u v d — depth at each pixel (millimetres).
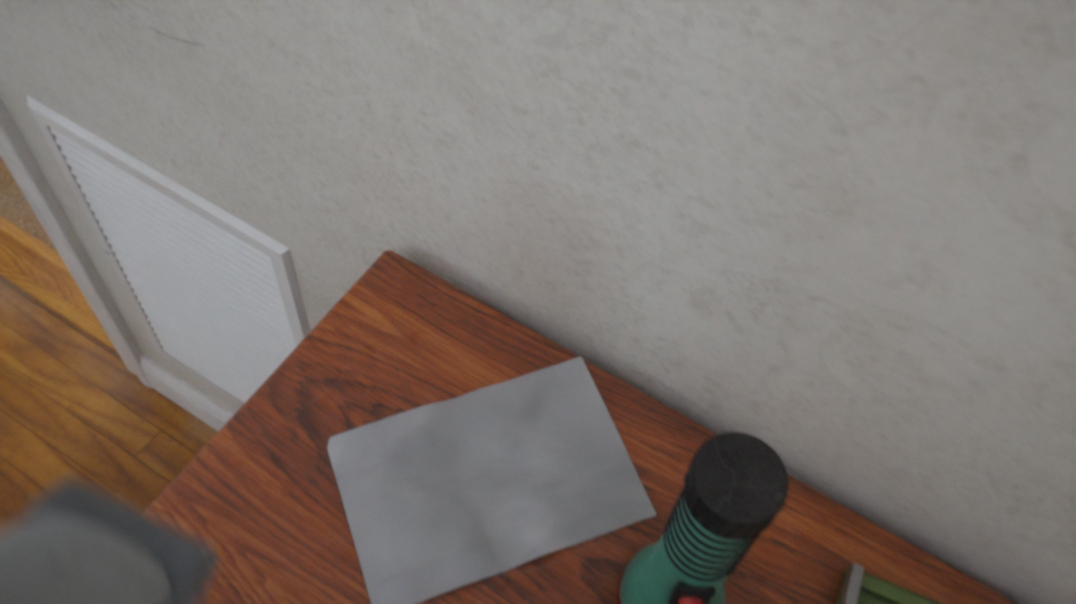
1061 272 440
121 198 1040
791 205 504
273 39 664
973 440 556
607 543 623
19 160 1103
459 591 599
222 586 591
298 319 995
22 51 917
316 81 671
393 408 670
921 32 395
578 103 539
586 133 553
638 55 489
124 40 786
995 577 642
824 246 512
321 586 595
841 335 555
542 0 499
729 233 546
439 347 701
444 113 615
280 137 757
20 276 1657
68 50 858
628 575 582
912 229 471
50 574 79
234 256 971
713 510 430
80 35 824
